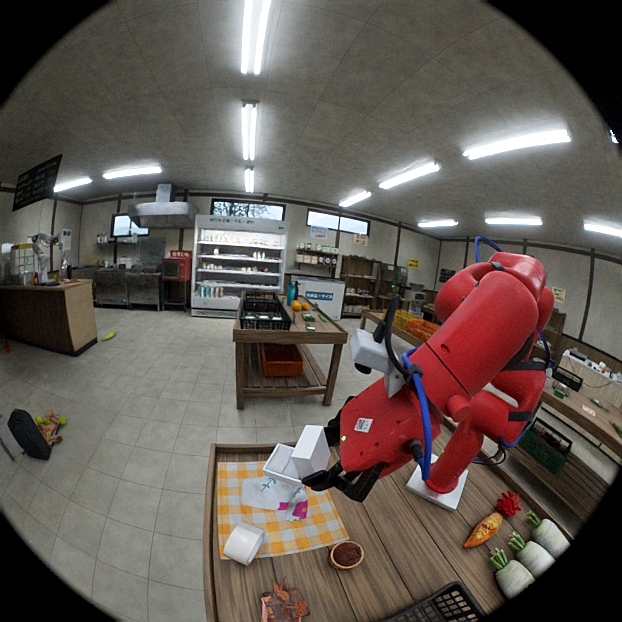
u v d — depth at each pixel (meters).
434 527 0.268
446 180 2.121
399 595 0.110
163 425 1.278
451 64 0.451
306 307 2.333
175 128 1.548
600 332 0.981
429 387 0.148
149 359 2.134
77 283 1.702
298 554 0.248
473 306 0.143
